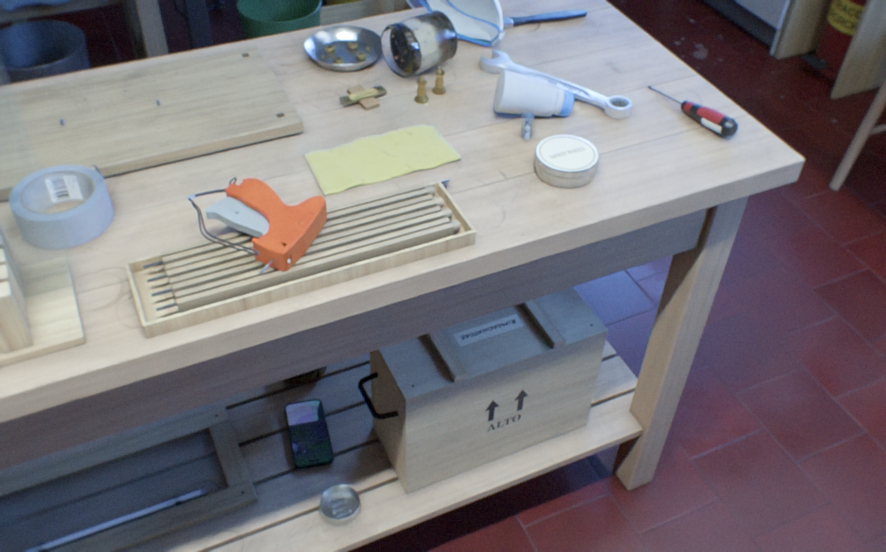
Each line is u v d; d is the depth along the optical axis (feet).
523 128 4.060
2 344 2.962
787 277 7.415
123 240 3.492
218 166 3.863
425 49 4.312
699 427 6.244
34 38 8.322
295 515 4.918
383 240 3.393
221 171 3.838
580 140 3.926
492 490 5.086
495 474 5.138
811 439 6.197
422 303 3.735
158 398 3.423
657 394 5.139
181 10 10.537
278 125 3.971
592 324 4.841
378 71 4.486
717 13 10.889
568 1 5.118
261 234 3.305
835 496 5.861
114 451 5.122
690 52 10.159
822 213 8.059
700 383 6.541
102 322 3.167
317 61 4.444
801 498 5.842
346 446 5.250
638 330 6.917
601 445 5.314
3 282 2.911
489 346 4.700
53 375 2.983
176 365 3.166
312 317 3.308
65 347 3.063
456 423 4.764
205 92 4.151
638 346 6.793
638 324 6.965
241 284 3.185
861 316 7.103
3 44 8.152
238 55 4.408
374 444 5.266
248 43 4.655
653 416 5.285
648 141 4.112
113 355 3.055
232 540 4.811
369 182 3.801
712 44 10.312
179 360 3.156
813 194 8.264
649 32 10.481
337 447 5.243
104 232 3.523
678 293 4.648
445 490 5.049
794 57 10.145
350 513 4.900
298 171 3.863
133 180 3.773
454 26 4.806
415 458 4.815
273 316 3.219
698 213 4.178
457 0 4.816
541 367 4.767
